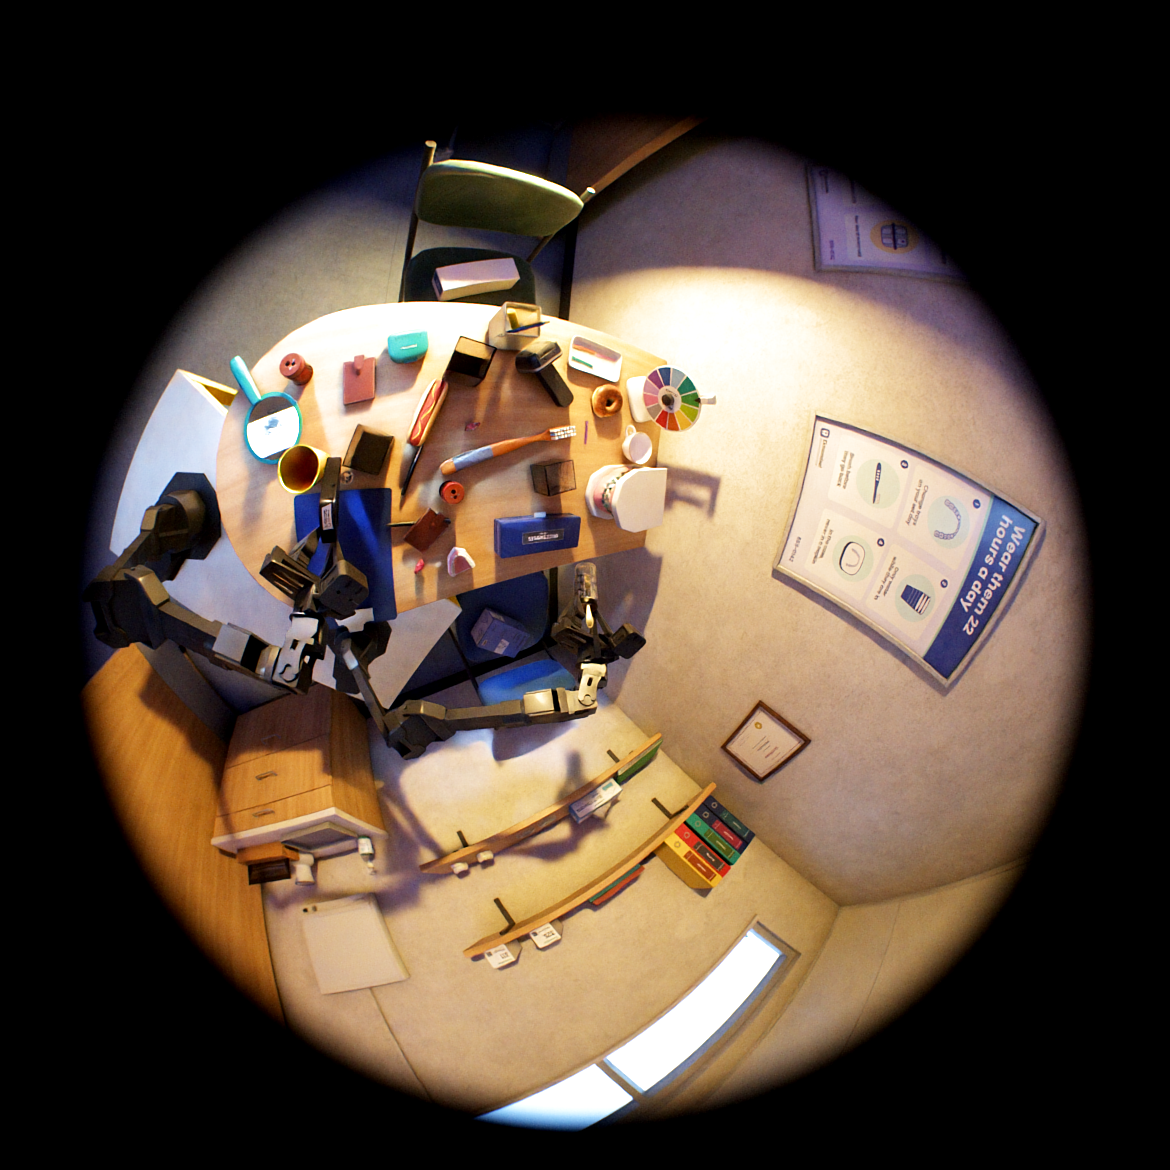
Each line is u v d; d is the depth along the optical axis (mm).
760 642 709
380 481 390
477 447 481
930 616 251
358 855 585
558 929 471
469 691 1555
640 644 422
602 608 1372
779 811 711
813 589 518
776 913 459
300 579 183
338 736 799
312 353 145
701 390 564
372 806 767
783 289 197
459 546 581
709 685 930
